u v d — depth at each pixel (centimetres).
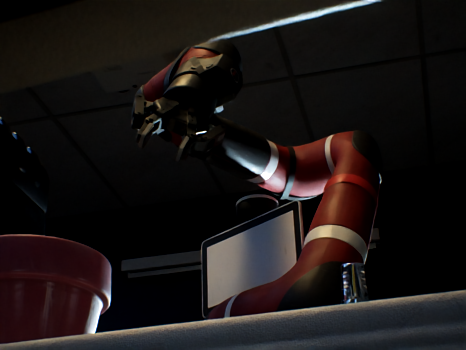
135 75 315.1
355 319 50.4
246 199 160.9
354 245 138.3
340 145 158.2
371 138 161.2
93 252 73.8
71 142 448.1
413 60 393.8
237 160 153.8
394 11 362.1
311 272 132.7
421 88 414.5
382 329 49.8
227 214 502.7
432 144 462.0
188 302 482.6
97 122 432.5
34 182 130.0
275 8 20.0
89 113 424.8
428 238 465.8
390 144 461.6
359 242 139.6
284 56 387.0
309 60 391.3
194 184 495.4
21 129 436.1
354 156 153.7
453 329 48.6
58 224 528.0
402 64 396.3
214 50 129.5
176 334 52.9
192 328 52.8
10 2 17.4
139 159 467.4
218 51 129.6
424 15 365.1
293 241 150.1
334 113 432.1
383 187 486.5
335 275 132.6
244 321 52.2
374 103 425.0
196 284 486.5
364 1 20.0
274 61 391.1
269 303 132.6
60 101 414.6
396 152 469.6
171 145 455.1
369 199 147.8
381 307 50.3
